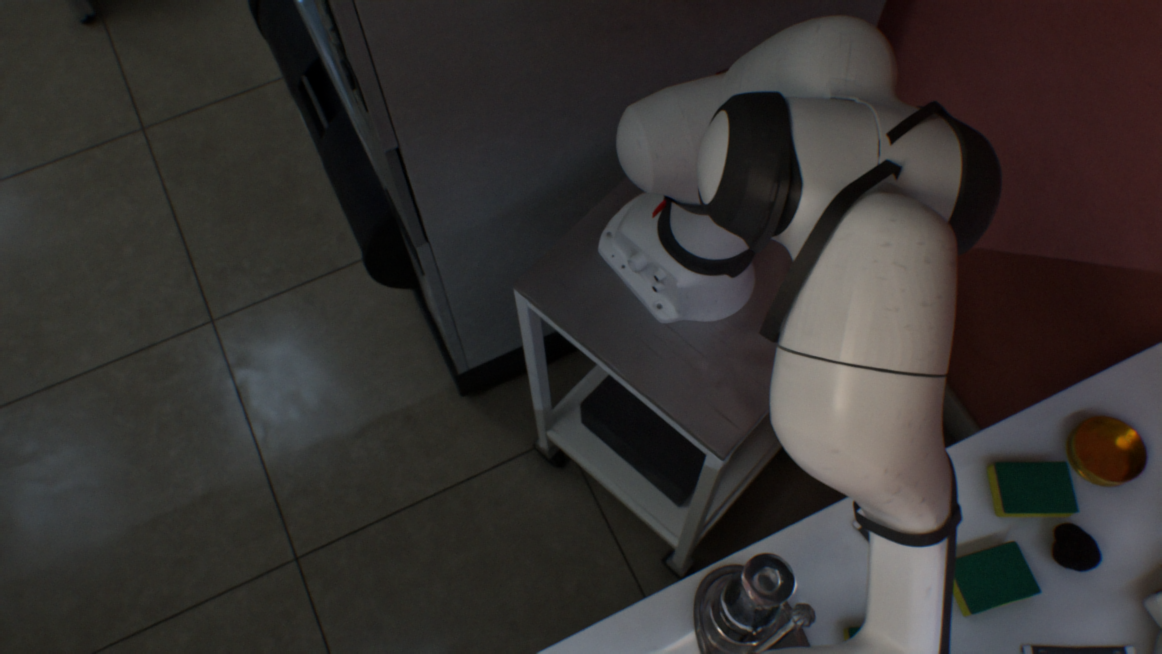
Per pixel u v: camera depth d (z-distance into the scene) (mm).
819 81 721
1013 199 1550
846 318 595
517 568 1923
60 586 1931
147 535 1971
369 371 2117
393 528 1964
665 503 1750
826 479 635
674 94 973
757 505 1967
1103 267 1426
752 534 1941
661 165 969
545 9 1175
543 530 1955
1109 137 1314
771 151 647
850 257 598
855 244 598
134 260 2253
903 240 590
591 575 1914
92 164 2373
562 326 1296
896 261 589
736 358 1265
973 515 1063
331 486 2006
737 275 1217
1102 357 1510
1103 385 1125
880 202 606
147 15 2578
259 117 2424
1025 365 1704
